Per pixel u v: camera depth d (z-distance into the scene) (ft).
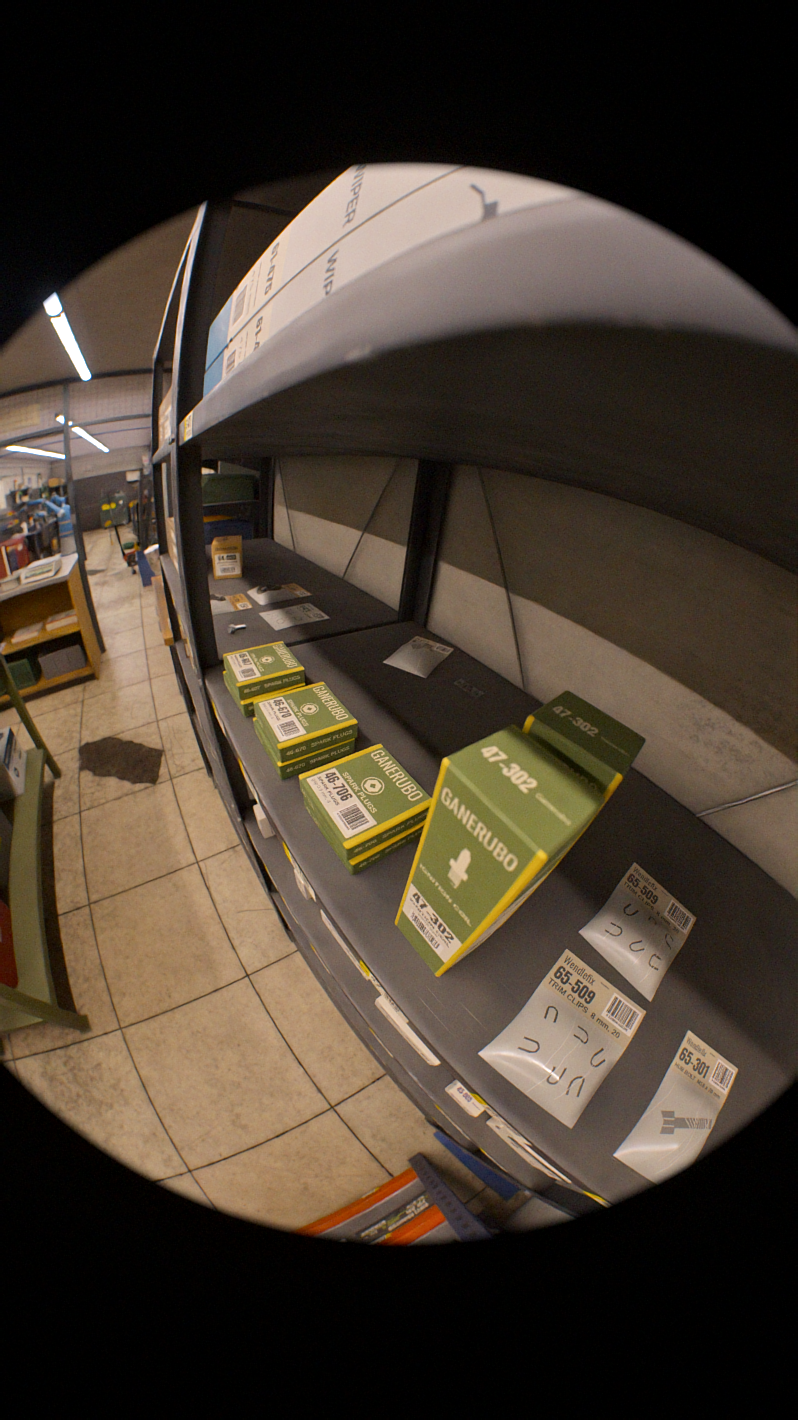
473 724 1.640
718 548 0.997
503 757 0.509
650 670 1.388
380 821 0.972
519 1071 0.545
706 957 0.766
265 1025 3.102
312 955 2.666
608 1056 0.551
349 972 1.659
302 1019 3.263
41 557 14.176
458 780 0.477
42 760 4.552
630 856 1.113
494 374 0.197
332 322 0.205
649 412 0.173
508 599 1.838
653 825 1.239
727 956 0.753
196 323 0.776
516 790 0.460
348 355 0.207
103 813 4.905
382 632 2.293
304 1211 1.248
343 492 2.802
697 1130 0.296
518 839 0.408
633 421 0.208
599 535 1.381
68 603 7.403
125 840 4.648
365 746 1.432
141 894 4.040
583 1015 0.660
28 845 3.298
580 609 1.582
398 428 0.604
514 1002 0.712
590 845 1.148
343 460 2.663
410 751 1.443
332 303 0.195
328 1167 1.782
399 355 0.185
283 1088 2.506
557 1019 0.639
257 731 1.348
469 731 1.595
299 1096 2.464
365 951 0.801
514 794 0.454
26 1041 1.669
